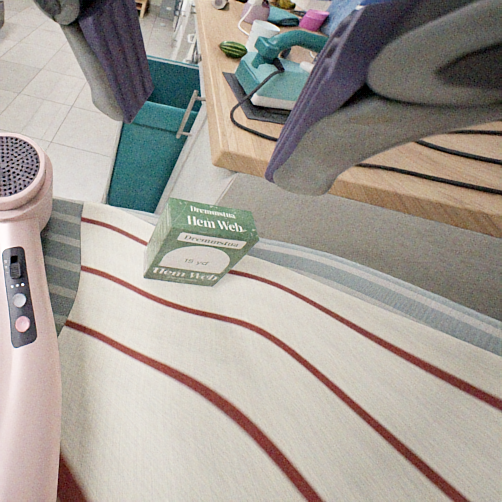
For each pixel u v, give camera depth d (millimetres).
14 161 206
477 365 260
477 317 287
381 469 206
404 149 470
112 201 1235
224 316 230
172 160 996
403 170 415
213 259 215
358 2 972
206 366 203
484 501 217
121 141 979
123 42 61
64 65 2377
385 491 202
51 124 1771
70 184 1435
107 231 281
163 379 194
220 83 557
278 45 448
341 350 234
